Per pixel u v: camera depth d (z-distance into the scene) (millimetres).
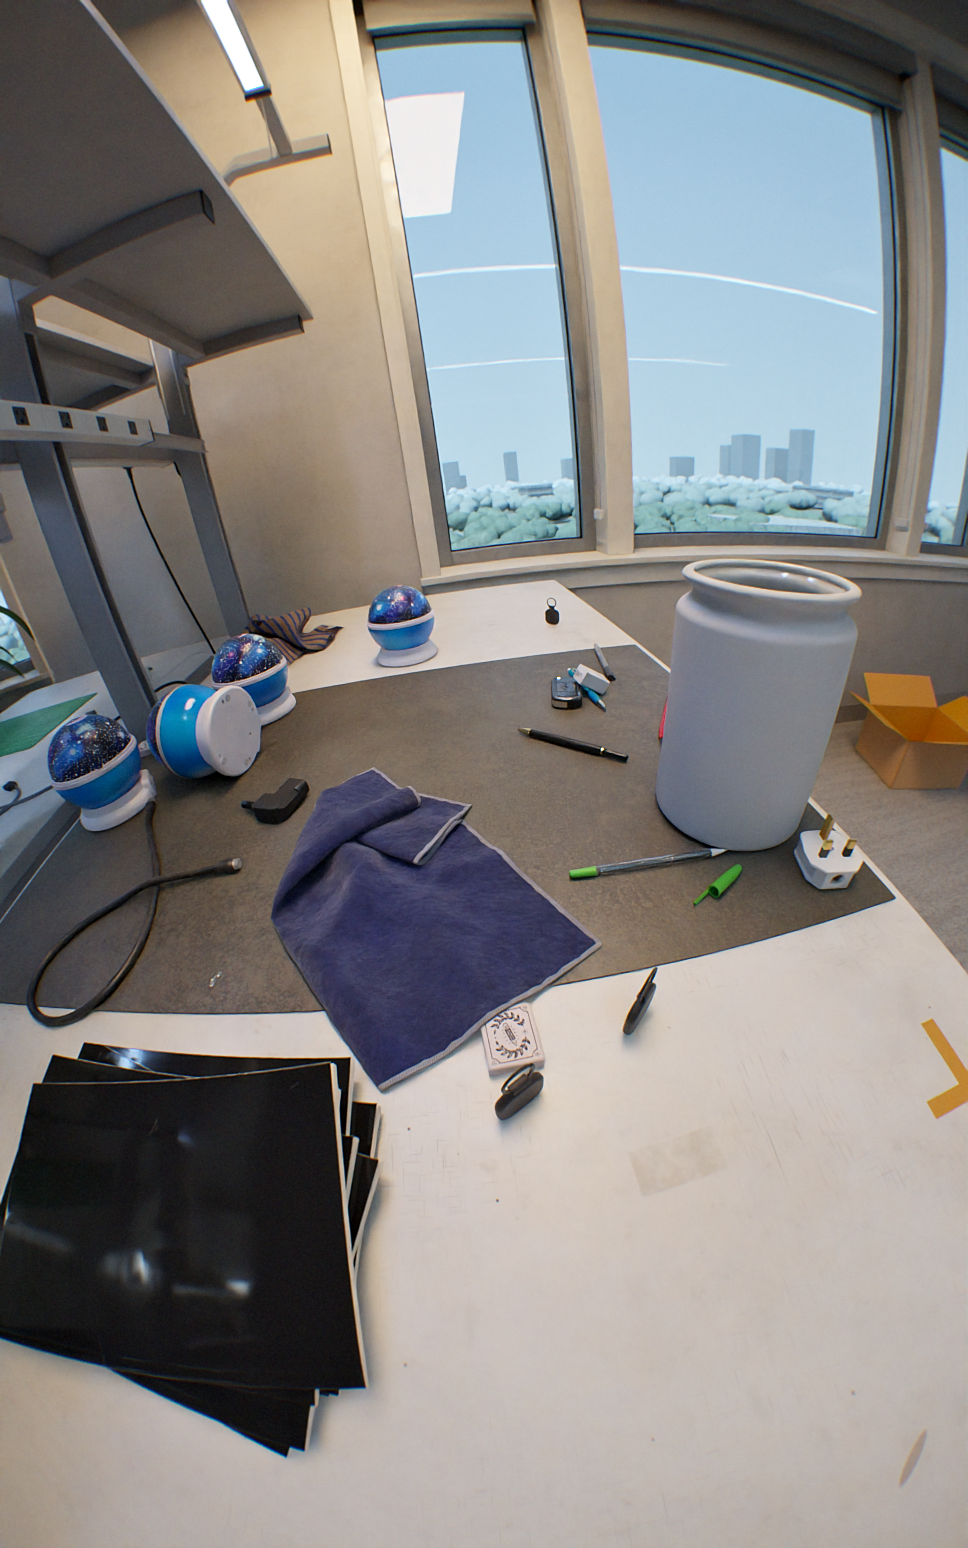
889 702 1581
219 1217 155
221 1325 119
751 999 255
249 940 351
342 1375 106
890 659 1728
